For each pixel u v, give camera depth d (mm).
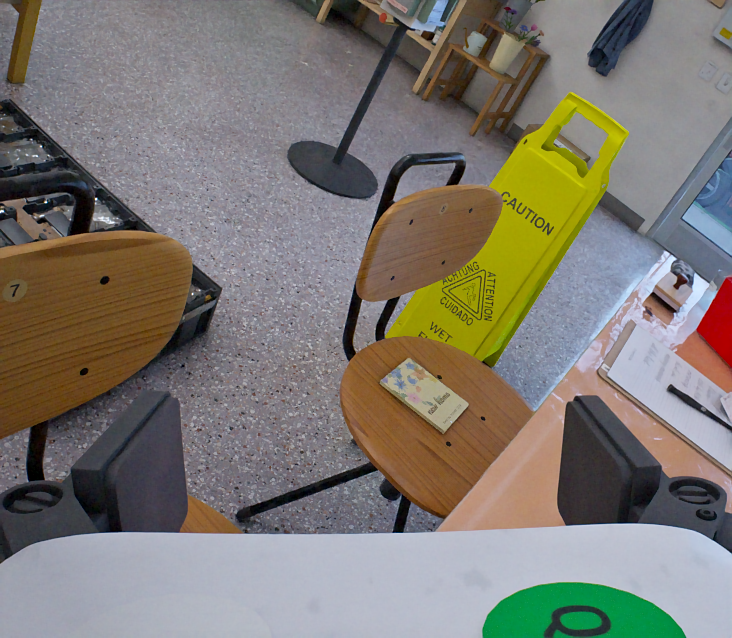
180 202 1906
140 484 101
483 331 1709
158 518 109
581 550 75
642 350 1082
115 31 2544
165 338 650
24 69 1853
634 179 4221
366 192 2629
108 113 2044
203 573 61
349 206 2487
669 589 67
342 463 1480
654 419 931
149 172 1930
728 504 848
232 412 1412
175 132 2200
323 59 3704
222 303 1675
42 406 545
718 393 1108
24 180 467
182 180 2001
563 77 4234
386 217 920
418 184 3006
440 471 1025
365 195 2608
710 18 3797
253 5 3834
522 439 734
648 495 112
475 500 617
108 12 2650
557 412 815
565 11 4120
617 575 69
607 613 61
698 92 3935
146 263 578
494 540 77
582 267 3277
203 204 1968
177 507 121
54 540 63
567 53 4185
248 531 1195
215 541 69
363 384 1092
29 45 1815
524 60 4305
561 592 64
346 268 2143
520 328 2457
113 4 2745
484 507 615
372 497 1448
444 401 1162
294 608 57
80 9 2519
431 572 67
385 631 55
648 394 970
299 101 3027
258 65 3107
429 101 4137
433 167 3272
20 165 1395
